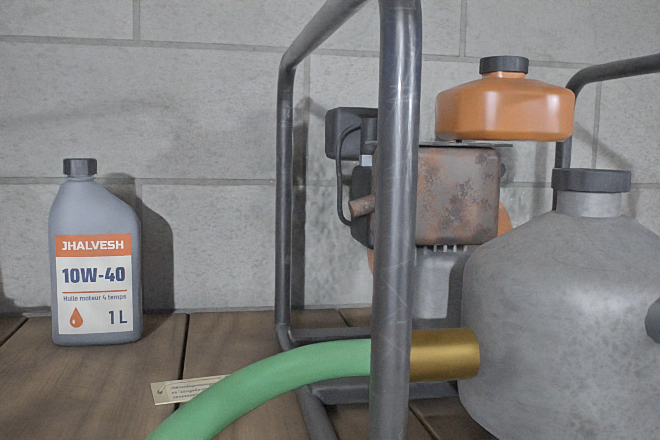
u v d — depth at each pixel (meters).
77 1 0.848
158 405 0.596
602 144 1.030
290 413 0.586
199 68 0.891
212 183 0.915
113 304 0.761
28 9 0.837
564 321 0.403
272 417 0.577
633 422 0.400
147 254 0.910
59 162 0.870
